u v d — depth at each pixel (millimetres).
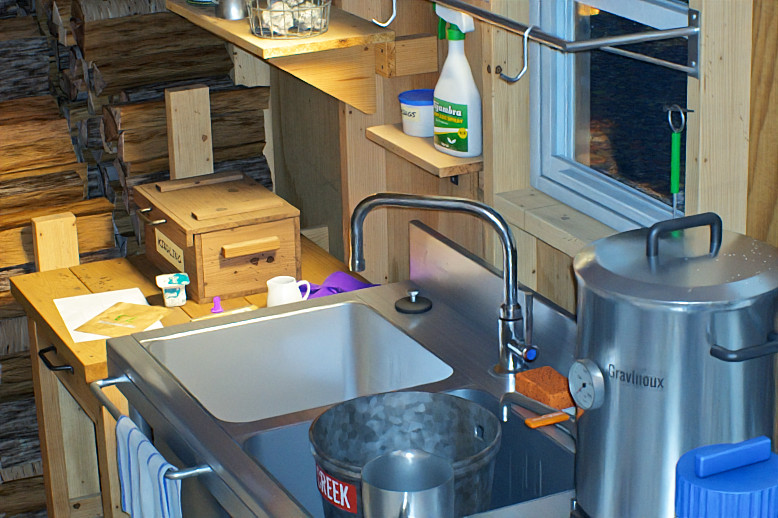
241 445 2925
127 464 3138
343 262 4200
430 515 2444
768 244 2449
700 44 2634
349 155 3859
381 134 3489
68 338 3587
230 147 4157
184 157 4057
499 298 3286
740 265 2352
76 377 3661
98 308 3735
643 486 2384
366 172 3888
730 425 2348
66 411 4108
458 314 3435
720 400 2332
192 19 3765
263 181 4214
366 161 3880
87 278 3907
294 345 3482
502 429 3062
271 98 4434
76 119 4396
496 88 3234
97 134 4302
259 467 2852
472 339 3318
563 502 2710
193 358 3398
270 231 3763
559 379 3037
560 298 3320
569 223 3126
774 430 2410
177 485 2996
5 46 4369
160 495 2993
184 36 4298
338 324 3511
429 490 2431
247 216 3745
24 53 4388
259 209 3779
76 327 3639
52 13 4398
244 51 4369
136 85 4243
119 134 4071
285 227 3775
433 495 2437
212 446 2924
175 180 3956
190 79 4262
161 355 3365
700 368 2313
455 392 3108
